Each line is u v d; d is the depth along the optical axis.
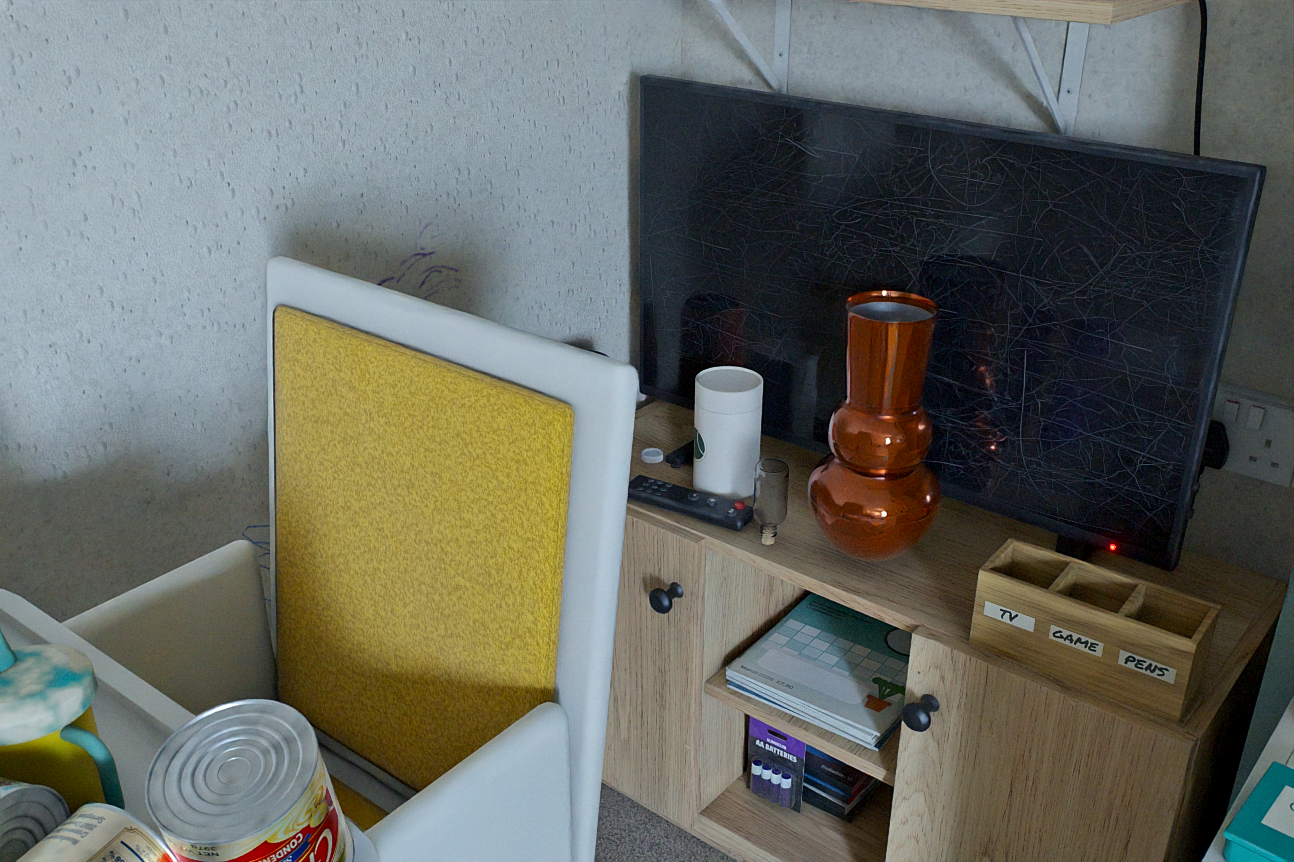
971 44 1.423
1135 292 1.227
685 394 1.661
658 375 1.680
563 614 0.832
